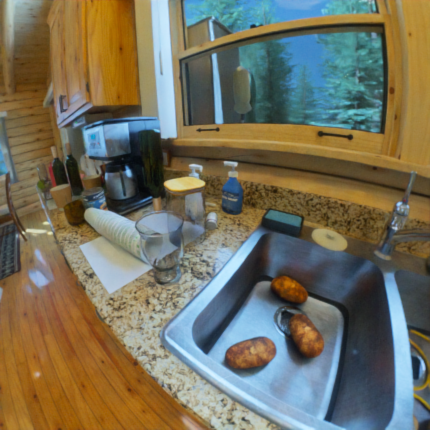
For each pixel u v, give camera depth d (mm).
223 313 381
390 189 333
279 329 369
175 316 273
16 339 790
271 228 503
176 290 334
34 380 575
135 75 847
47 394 525
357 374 162
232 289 386
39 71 2311
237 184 582
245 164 670
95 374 704
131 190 692
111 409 531
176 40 719
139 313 284
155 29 563
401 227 252
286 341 333
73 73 762
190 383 169
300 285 442
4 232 2253
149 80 678
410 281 223
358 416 90
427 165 235
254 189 633
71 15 615
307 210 515
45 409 443
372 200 373
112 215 505
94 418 470
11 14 1028
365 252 333
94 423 446
